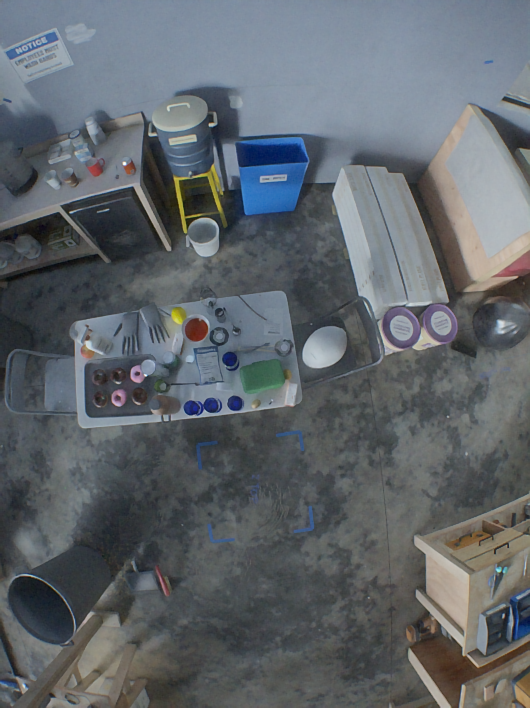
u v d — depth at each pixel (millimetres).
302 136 2067
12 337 2074
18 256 2189
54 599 1681
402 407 2264
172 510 2120
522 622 1182
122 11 943
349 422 2246
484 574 1282
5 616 1847
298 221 2562
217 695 1768
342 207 2400
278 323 1620
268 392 1554
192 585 2001
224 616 1948
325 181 2634
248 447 2214
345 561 2039
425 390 2288
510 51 1111
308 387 2097
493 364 2327
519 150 1870
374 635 1891
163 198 2426
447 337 1998
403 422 2242
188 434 2230
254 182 2134
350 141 2133
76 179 1581
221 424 2245
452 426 2231
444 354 2343
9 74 1054
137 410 1531
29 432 2213
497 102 1560
